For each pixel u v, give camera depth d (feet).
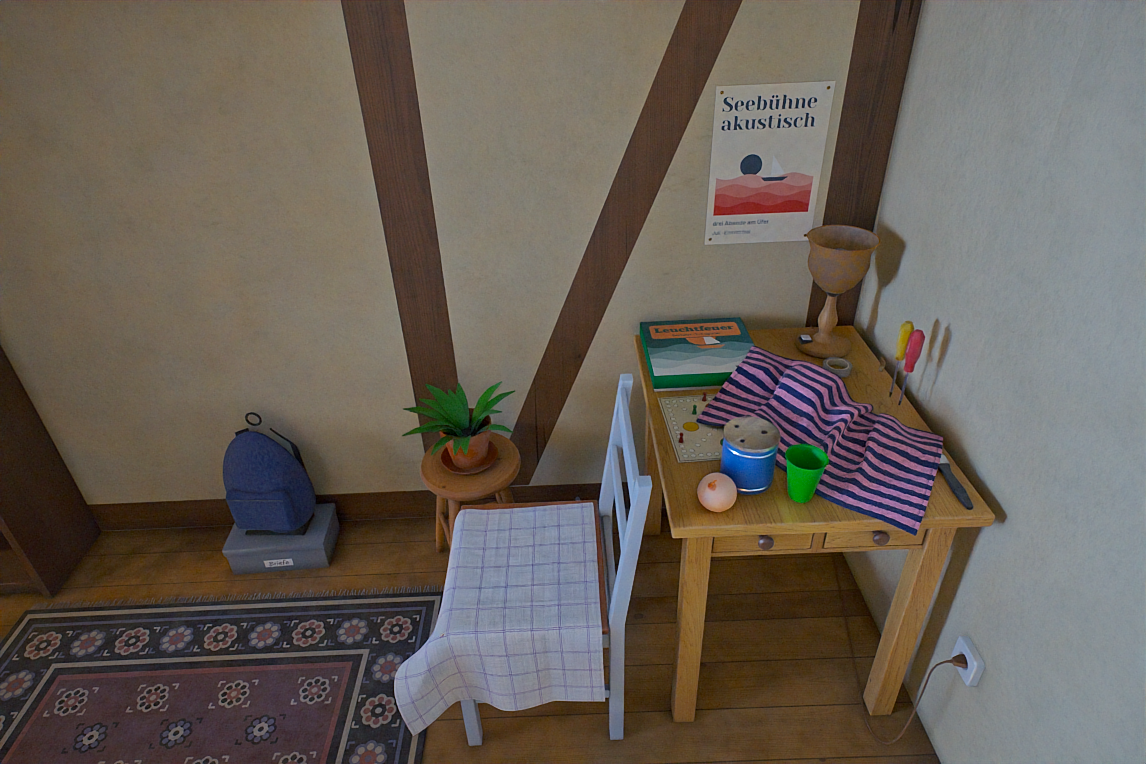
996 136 4.726
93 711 6.444
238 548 7.566
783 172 6.261
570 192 6.322
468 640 5.244
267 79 5.771
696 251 6.650
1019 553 4.662
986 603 5.060
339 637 7.001
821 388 5.726
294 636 7.031
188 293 6.778
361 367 7.262
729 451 4.870
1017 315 4.578
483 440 6.640
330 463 7.932
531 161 6.167
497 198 6.338
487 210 6.395
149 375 7.263
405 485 8.129
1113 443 3.824
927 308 5.698
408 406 7.536
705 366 6.088
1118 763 3.900
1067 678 4.266
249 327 6.988
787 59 5.769
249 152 6.080
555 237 6.547
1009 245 4.631
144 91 5.804
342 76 5.769
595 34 5.639
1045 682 4.466
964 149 5.099
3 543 7.951
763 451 4.744
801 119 6.020
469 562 5.810
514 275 6.744
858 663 6.588
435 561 7.815
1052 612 4.369
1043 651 4.471
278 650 6.903
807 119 6.021
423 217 6.414
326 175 6.198
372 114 5.927
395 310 6.919
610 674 5.569
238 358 7.176
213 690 6.569
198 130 5.975
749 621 7.013
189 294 6.784
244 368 7.241
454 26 5.588
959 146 5.161
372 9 5.510
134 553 8.088
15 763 6.073
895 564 6.457
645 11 5.559
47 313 6.864
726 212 6.447
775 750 5.937
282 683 6.601
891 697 6.021
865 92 5.915
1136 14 3.575
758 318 7.049
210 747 6.115
